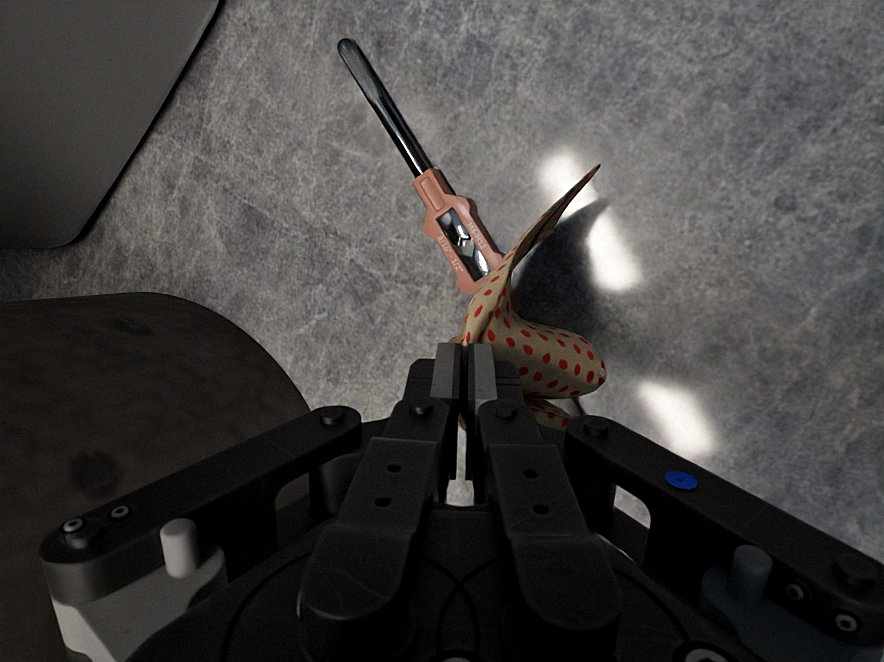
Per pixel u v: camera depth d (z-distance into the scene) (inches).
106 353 11.79
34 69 12.01
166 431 11.27
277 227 14.90
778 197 11.10
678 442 12.26
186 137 15.49
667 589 3.26
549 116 12.32
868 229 10.68
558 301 12.74
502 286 7.30
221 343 14.47
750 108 11.07
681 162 11.58
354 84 13.71
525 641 2.76
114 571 3.42
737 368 11.71
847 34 10.43
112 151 15.09
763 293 11.39
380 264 14.06
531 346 7.38
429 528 3.66
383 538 3.08
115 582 3.44
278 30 14.19
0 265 18.49
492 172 12.87
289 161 14.54
